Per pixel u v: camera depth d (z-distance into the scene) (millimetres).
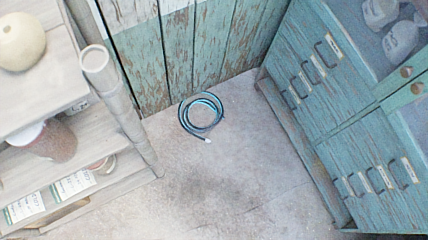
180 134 1781
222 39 1345
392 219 1102
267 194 1712
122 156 1221
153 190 1672
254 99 1882
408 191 957
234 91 1888
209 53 1408
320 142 1426
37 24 464
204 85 1743
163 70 1334
